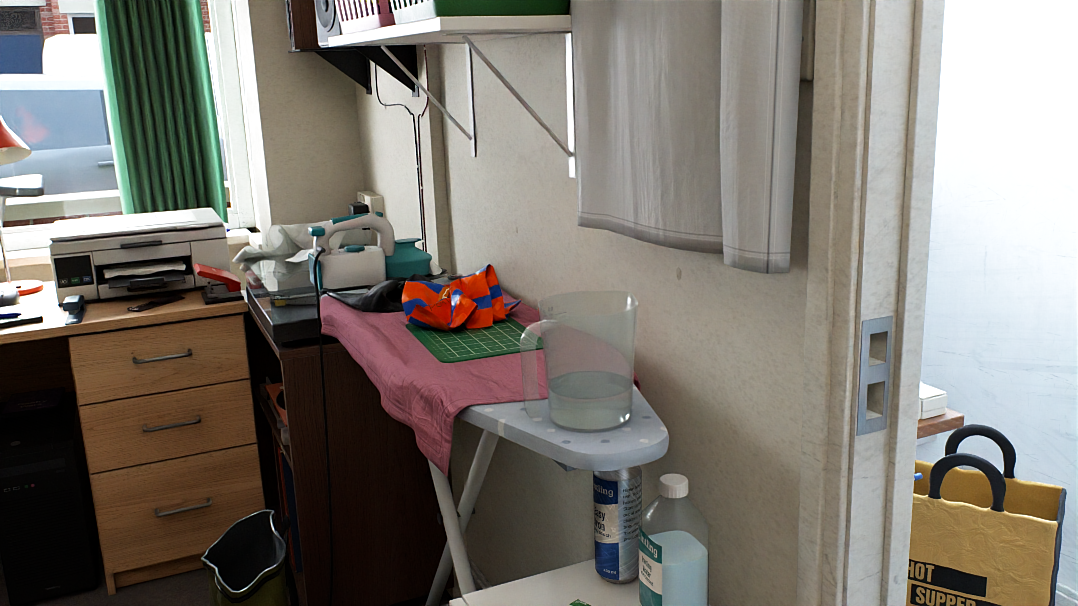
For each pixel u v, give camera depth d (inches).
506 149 69.43
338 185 105.19
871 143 36.09
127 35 106.45
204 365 93.43
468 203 78.56
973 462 72.44
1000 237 84.41
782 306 42.23
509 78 67.18
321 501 83.41
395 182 93.98
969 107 85.62
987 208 85.27
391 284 68.24
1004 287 84.72
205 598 94.22
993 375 87.08
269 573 70.41
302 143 102.59
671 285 50.69
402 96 87.87
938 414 47.34
